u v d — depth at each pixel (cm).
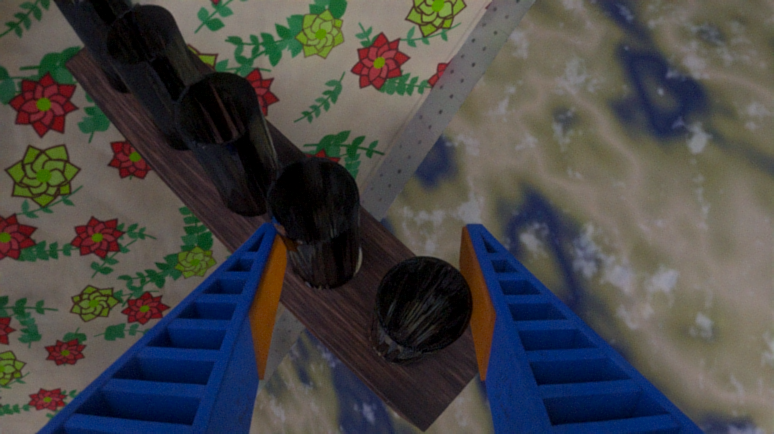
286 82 64.2
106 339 77.2
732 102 46.2
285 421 87.9
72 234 63.0
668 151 50.7
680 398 46.1
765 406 40.1
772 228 42.2
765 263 42.3
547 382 9.2
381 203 79.3
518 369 8.7
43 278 64.7
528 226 61.4
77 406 7.5
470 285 12.6
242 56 59.2
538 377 9.1
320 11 60.0
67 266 65.6
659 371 48.1
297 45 61.6
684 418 7.4
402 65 70.4
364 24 63.7
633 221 52.5
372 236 17.9
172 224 69.8
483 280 11.5
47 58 48.2
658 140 51.6
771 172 42.8
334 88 68.0
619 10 56.2
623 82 55.1
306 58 63.3
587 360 9.0
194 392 8.1
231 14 55.3
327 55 64.3
